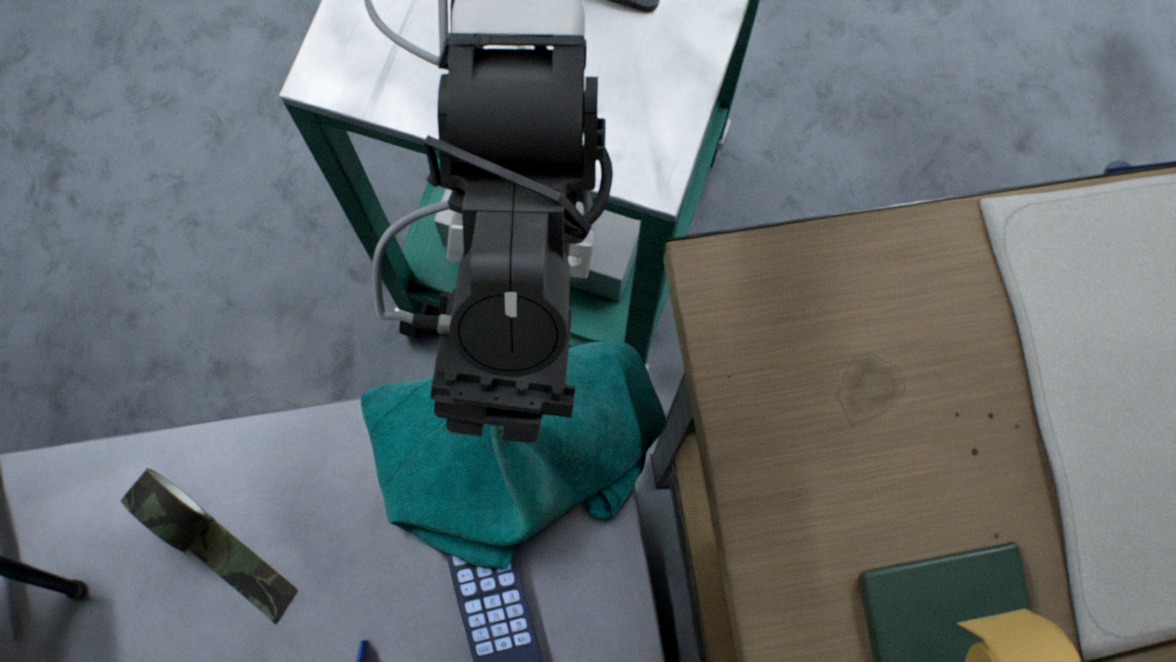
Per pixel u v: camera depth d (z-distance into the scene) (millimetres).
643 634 936
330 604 942
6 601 943
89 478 965
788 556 850
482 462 934
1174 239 892
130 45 1923
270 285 1830
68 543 953
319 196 1861
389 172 1869
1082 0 1931
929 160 1868
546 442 887
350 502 960
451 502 920
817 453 866
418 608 941
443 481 927
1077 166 1865
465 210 635
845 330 885
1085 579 836
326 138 1105
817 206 1852
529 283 608
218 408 1789
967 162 1867
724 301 891
